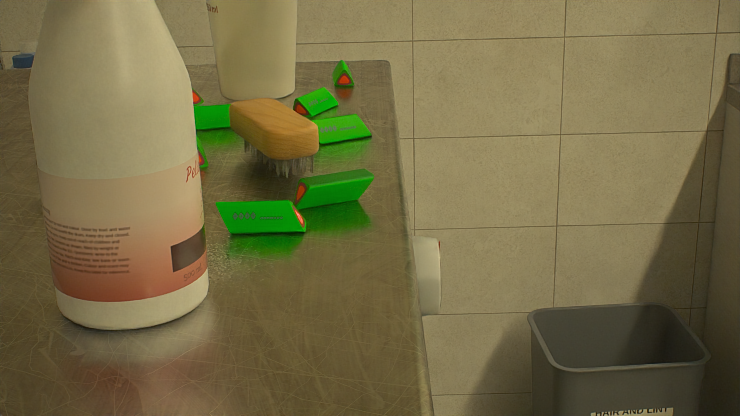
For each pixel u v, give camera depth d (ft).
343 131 2.441
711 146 6.935
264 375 1.396
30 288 1.686
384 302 1.603
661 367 6.317
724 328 6.958
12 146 2.471
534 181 7.009
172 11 6.585
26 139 2.526
